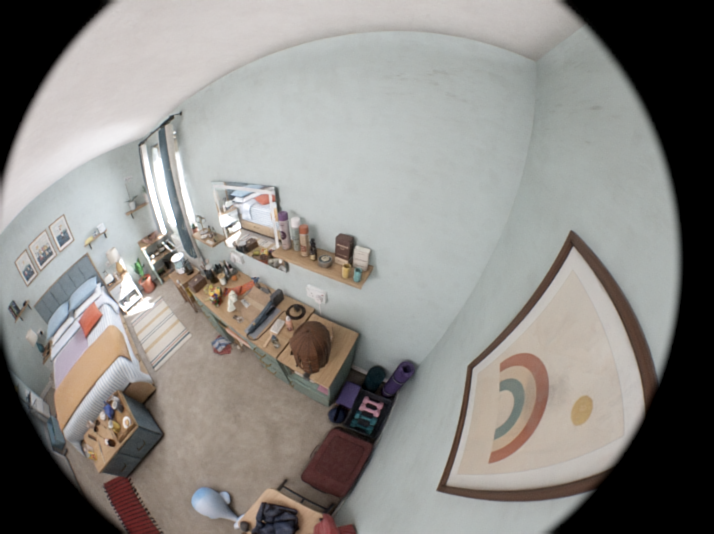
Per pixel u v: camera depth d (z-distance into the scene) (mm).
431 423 547
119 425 520
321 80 584
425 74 425
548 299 236
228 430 1154
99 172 1174
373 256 960
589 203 141
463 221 658
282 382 1625
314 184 891
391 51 414
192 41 252
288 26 336
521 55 190
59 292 779
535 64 178
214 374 1577
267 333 1248
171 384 1353
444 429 429
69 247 959
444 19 206
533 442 104
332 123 684
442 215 691
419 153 608
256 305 1427
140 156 1581
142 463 512
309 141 775
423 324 1040
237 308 1341
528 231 390
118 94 286
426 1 151
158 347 1650
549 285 243
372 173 738
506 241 537
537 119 290
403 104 528
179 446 866
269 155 909
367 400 1457
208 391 1416
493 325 472
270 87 676
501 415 224
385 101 549
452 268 783
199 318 2112
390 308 1095
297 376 1312
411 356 1255
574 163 170
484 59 285
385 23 311
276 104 723
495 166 489
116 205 1626
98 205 1327
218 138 998
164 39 162
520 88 278
